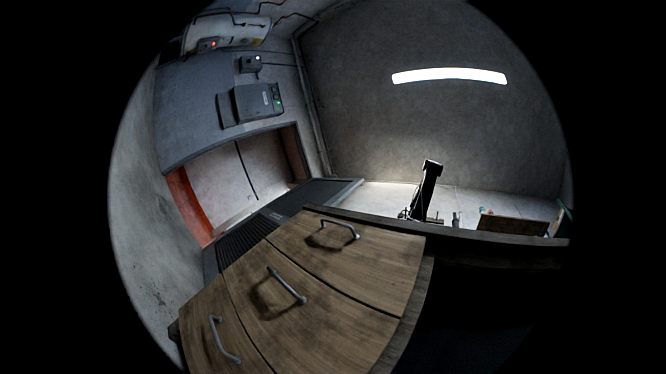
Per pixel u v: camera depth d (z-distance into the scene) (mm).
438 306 394
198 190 1765
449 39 502
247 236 1153
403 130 1617
